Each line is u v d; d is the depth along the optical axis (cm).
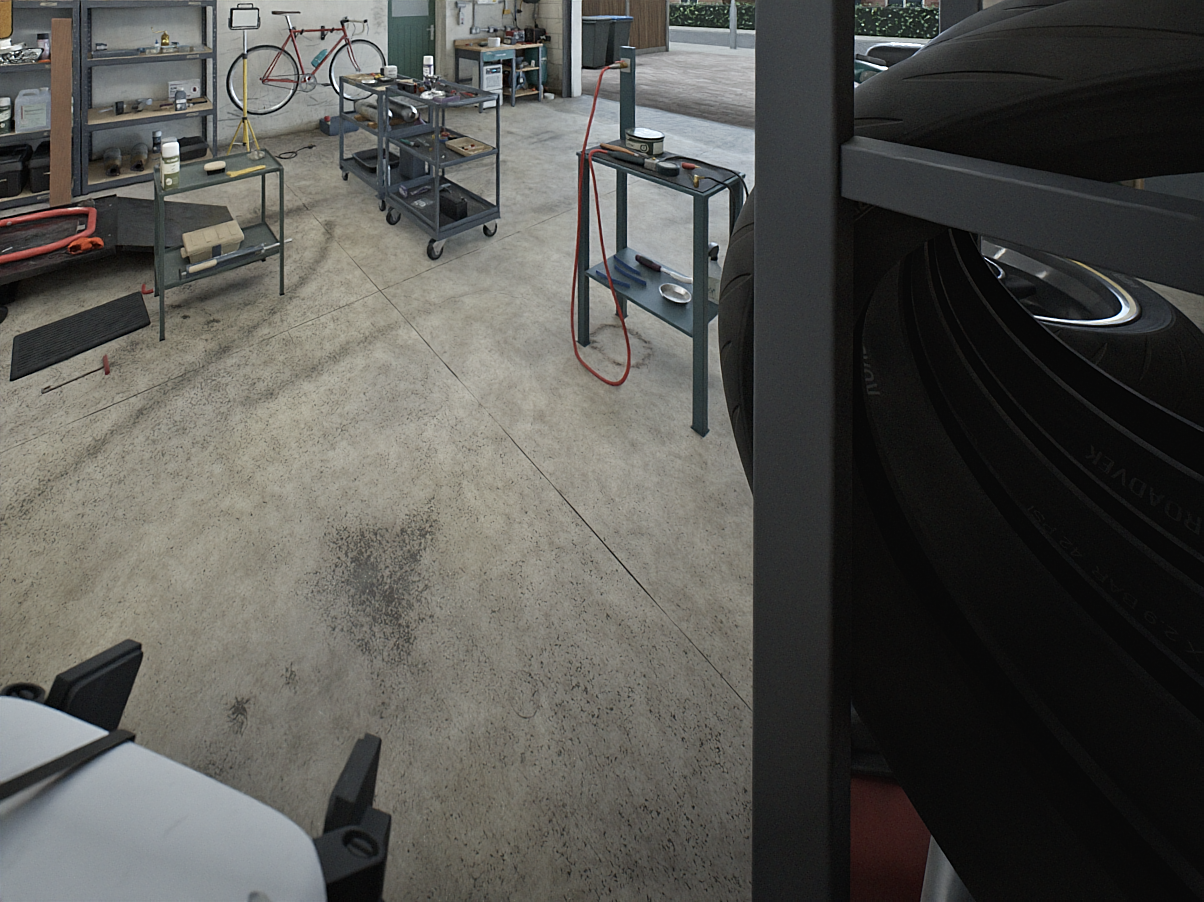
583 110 568.6
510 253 251.2
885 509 34.1
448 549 116.6
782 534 27.0
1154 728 29.1
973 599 34.3
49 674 95.0
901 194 23.2
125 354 180.2
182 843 8.5
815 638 25.8
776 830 27.3
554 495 129.2
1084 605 35.9
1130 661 30.9
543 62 643.0
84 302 210.9
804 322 26.1
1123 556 38.0
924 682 27.3
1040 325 57.6
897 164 23.3
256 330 193.2
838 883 26.0
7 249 215.2
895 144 25.1
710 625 102.4
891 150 24.1
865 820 46.2
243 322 197.9
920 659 27.6
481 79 553.9
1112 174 21.6
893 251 27.9
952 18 67.5
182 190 193.0
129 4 340.3
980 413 44.7
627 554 115.5
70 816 8.3
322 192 329.7
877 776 47.1
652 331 192.6
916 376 40.1
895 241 27.7
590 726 88.3
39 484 132.1
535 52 641.5
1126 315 77.0
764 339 27.8
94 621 103.1
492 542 118.0
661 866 74.0
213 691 92.7
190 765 83.8
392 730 87.8
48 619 103.4
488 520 123.0
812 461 25.9
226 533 120.0
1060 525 40.0
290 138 455.9
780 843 27.2
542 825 77.7
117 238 224.7
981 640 29.1
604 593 107.9
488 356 179.2
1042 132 22.1
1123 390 53.0
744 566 113.1
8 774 8.8
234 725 88.4
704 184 153.2
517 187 338.4
